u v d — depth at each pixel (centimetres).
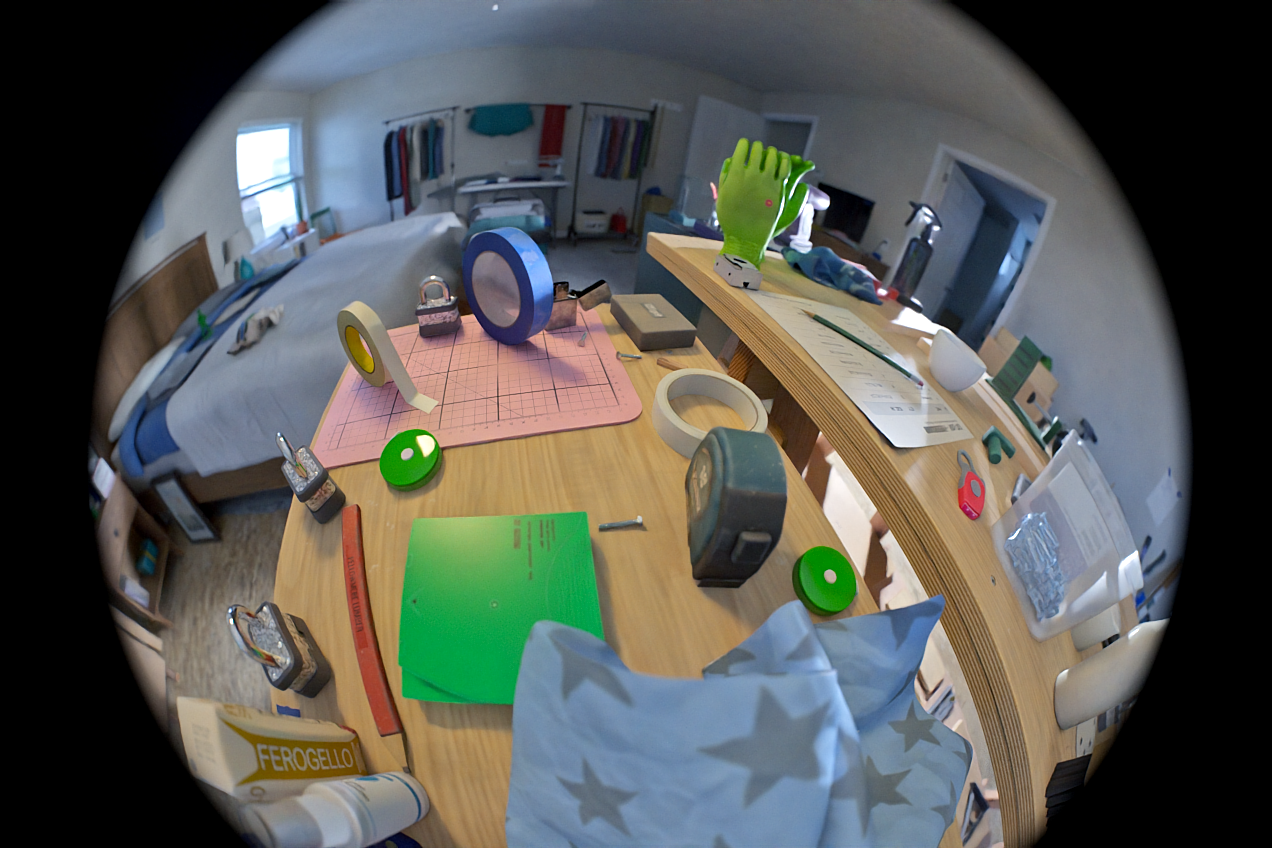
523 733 11.0
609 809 8.0
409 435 21.5
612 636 16.7
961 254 184.6
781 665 12.6
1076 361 74.5
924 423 25.6
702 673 15.8
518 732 11.1
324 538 16.2
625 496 22.9
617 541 20.6
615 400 28.8
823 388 26.2
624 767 8.4
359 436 21.9
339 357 52.3
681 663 16.1
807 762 6.7
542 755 10.2
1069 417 87.1
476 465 22.6
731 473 16.0
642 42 148.0
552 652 11.2
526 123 210.5
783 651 12.8
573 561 17.1
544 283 26.2
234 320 62.0
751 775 6.9
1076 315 65.4
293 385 49.4
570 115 227.4
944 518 17.8
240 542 68.4
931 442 23.7
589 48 163.2
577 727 9.7
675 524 22.0
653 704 8.5
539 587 15.8
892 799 7.6
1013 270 213.7
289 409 52.6
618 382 30.5
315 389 53.7
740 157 32.1
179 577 40.1
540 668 11.6
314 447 20.2
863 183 189.9
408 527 18.4
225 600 51.5
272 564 70.4
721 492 16.2
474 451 23.3
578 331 35.7
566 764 9.5
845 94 148.3
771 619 14.4
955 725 42.7
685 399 30.7
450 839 7.1
